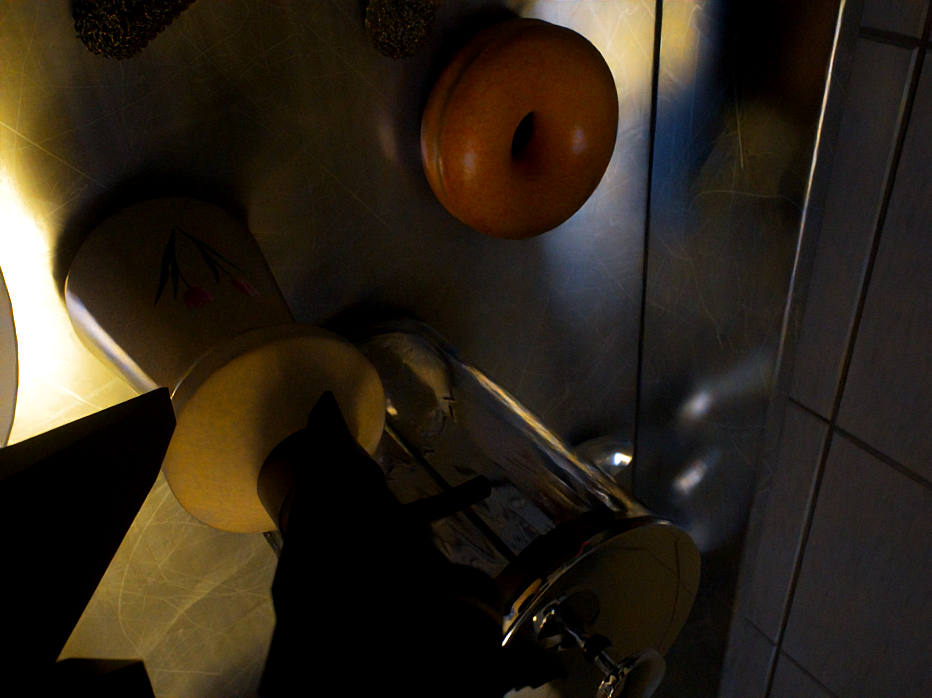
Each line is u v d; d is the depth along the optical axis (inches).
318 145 13.43
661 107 16.98
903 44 13.44
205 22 11.63
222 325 9.97
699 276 17.95
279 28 12.23
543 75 13.24
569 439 20.92
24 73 10.71
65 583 5.82
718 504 20.52
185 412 8.73
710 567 21.87
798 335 16.90
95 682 3.99
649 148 17.66
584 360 19.78
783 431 19.14
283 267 14.12
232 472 8.89
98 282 11.13
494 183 13.71
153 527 15.13
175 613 16.39
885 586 18.30
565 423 20.52
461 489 8.92
